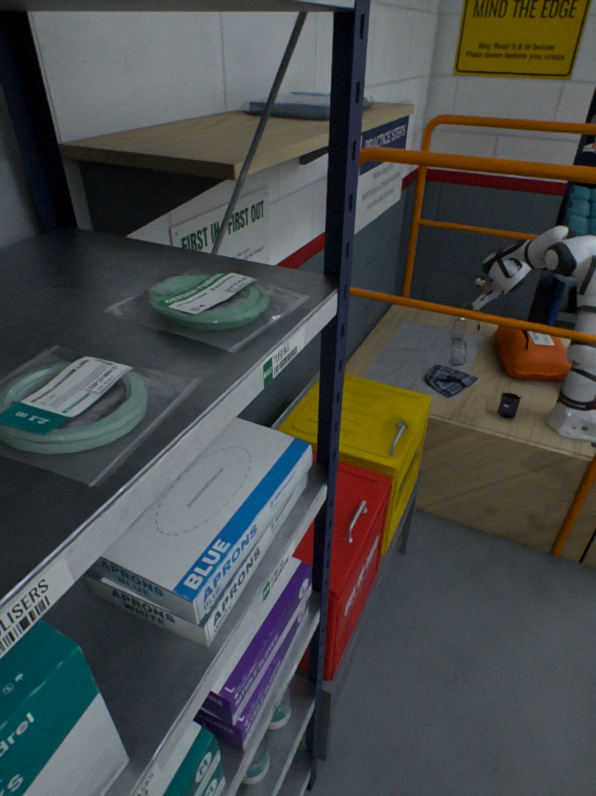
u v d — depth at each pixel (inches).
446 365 91.43
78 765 15.42
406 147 91.88
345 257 22.43
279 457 26.37
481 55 89.11
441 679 66.39
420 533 85.94
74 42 28.73
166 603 20.75
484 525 85.68
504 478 79.11
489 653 69.31
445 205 104.46
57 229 29.06
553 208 96.54
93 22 29.47
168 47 35.09
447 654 69.10
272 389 65.88
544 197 96.24
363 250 84.86
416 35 81.08
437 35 90.42
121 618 22.54
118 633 21.98
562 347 88.39
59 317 20.11
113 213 31.76
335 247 23.31
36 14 26.42
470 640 70.77
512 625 72.68
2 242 27.94
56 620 22.42
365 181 75.08
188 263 25.07
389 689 65.27
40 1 15.53
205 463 25.93
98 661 20.98
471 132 95.85
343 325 24.76
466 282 110.73
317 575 37.16
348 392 65.61
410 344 97.50
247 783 38.96
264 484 24.77
